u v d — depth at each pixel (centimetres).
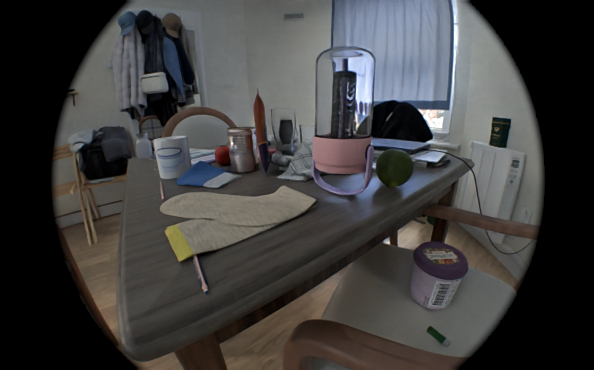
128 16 151.2
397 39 178.5
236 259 22.4
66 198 166.8
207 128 112.3
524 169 103.4
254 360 75.9
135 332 13.7
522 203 104.7
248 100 269.3
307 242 25.1
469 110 153.8
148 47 173.7
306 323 28.8
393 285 50.4
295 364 28.5
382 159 40.6
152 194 41.1
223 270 20.7
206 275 20.0
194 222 28.8
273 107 270.4
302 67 253.1
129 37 162.2
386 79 192.3
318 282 31.5
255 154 54.9
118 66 164.4
